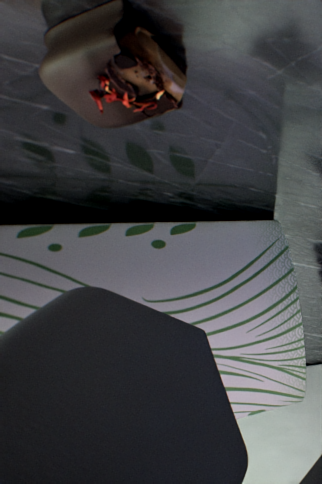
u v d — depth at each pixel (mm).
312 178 285
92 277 265
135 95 223
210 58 233
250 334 272
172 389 85
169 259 272
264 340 274
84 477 66
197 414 83
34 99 243
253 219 304
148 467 71
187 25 222
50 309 88
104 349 85
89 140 260
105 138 260
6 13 215
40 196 284
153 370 86
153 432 76
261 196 292
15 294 259
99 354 83
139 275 268
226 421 85
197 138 263
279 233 286
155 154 268
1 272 261
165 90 226
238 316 271
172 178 280
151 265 270
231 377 275
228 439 82
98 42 211
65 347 81
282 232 286
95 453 69
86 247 271
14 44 224
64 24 218
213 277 272
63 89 220
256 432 419
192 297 269
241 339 272
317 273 342
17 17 216
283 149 270
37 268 264
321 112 256
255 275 275
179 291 268
